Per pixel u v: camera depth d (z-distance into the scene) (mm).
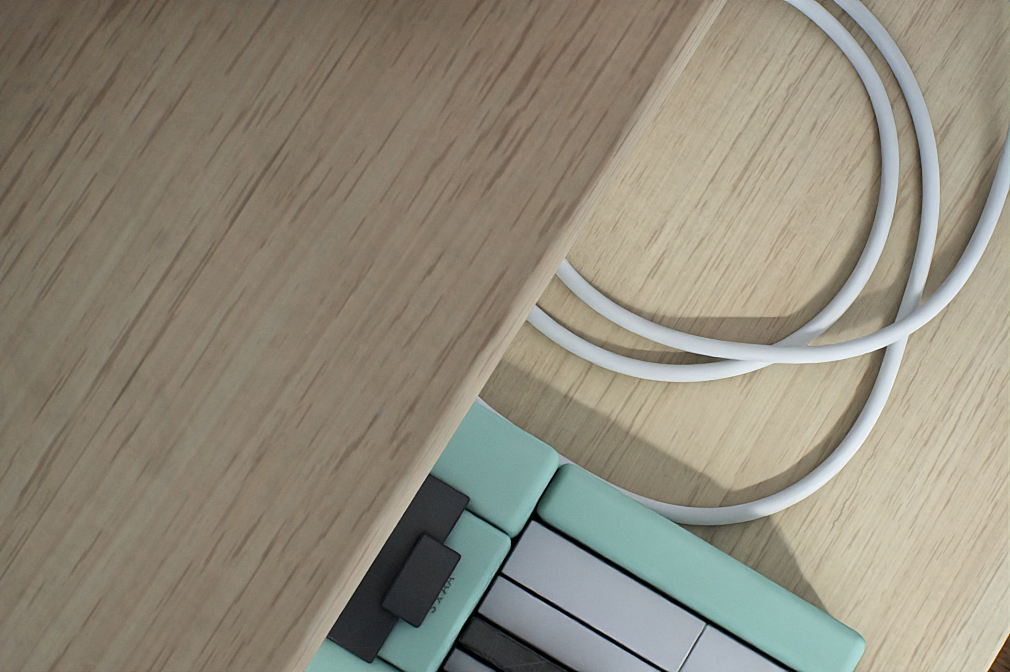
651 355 990
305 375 463
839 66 1008
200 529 459
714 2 476
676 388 988
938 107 1006
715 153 1003
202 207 468
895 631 973
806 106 1006
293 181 469
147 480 460
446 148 470
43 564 458
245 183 469
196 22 474
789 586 976
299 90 472
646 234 998
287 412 462
